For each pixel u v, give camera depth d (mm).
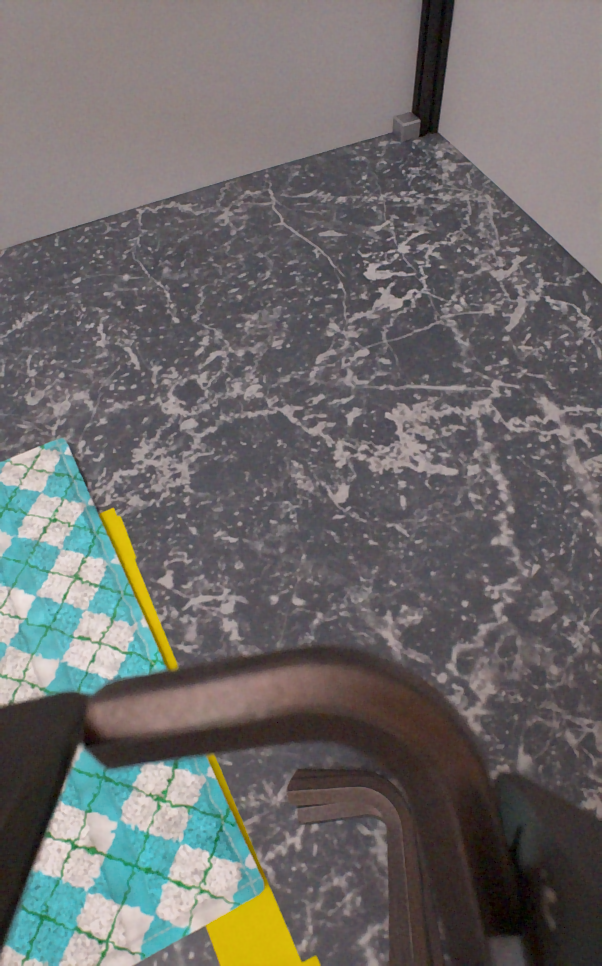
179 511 448
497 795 120
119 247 593
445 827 99
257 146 627
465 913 101
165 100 561
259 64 570
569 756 360
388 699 99
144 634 399
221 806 348
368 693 99
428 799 99
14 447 481
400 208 610
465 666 388
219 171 630
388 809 313
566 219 559
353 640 398
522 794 113
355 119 648
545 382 497
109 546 431
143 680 110
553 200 564
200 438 480
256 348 524
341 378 505
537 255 572
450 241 584
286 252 583
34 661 392
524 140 568
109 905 325
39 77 508
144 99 553
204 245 591
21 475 462
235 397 498
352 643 397
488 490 450
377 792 316
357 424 482
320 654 103
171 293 560
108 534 440
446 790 97
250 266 574
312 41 574
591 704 374
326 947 317
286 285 560
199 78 559
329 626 403
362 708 98
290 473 462
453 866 100
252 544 434
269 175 643
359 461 465
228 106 587
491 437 472
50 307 556
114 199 607
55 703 109
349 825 346
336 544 432
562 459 461
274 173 645
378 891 329
